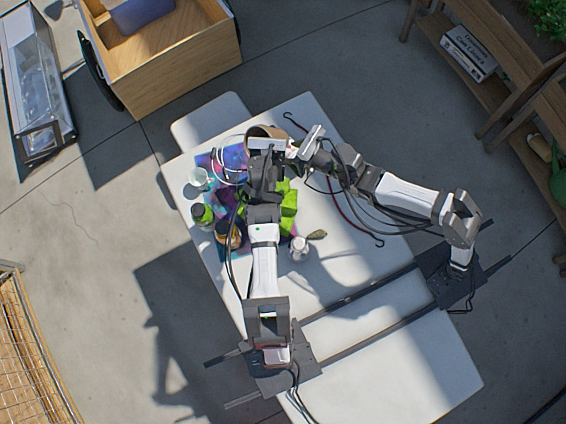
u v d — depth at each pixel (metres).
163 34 1.992
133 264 1.984
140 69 1.558
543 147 1.778
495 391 1.757
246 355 1.127
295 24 2.360
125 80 1.560
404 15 2.376
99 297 1.938
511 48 1.496
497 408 1.730
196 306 1.924
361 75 2.248
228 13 1.594
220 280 1.224
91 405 1.778
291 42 2.321
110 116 2.219
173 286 1.951
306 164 0.971
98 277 1.967
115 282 1.959
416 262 1.204
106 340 1.877
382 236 1.250
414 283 1.208
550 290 1.887
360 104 2.197
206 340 1.878
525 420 1.698
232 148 1.334
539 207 2.016
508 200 2.032
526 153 1.873
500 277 1.921
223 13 1.661
